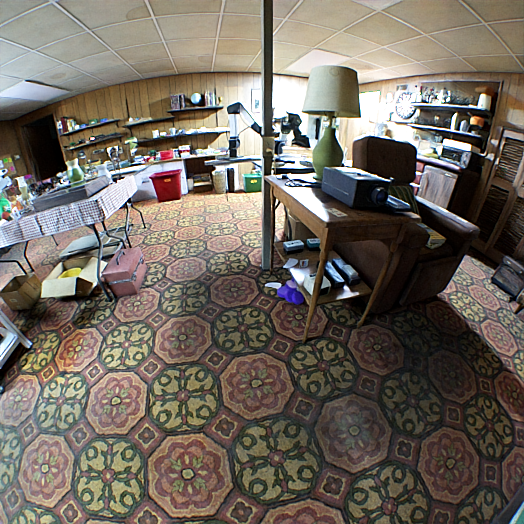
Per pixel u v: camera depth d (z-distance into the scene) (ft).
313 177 3.578
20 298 3.636
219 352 3.370
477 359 2.776
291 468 1.933
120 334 3.565
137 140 10.377
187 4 2.940
